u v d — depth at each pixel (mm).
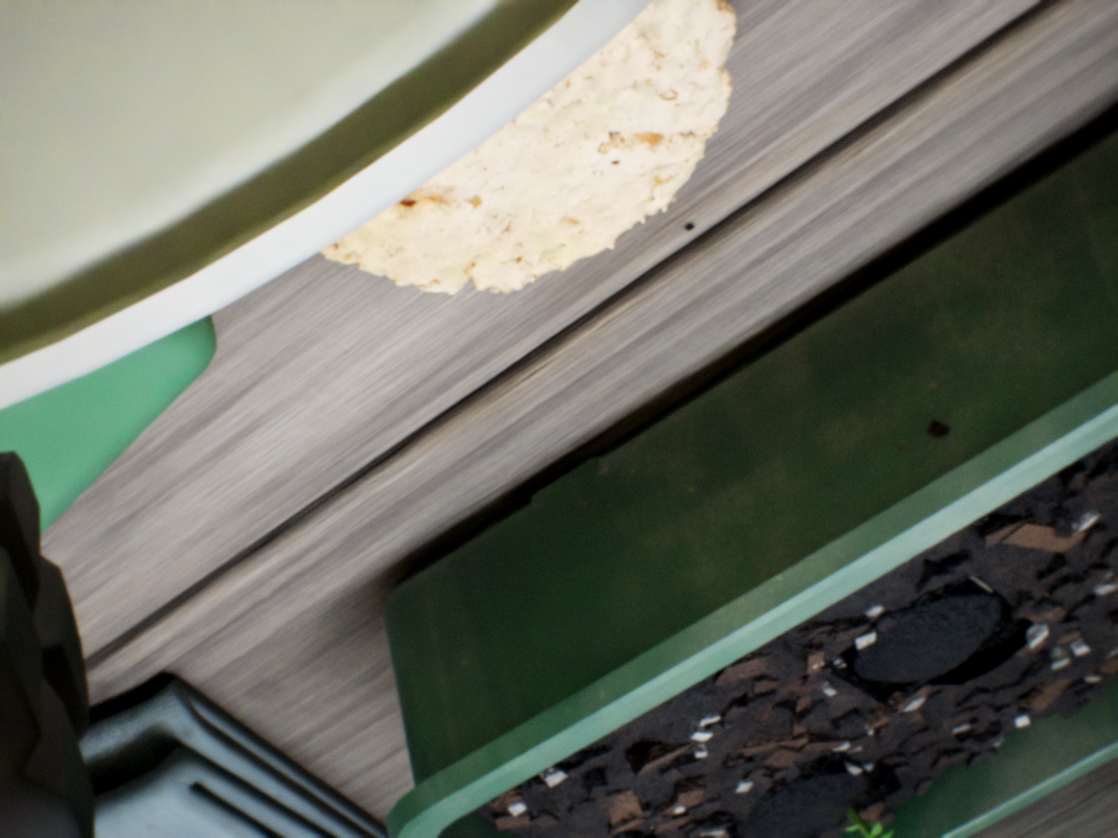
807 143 319
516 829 383
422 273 300
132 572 359
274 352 320
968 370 329
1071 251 328
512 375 350
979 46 318
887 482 329
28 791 98
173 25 175
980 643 368
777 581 325
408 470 359
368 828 466
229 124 170
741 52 296
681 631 331
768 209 332
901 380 336
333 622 395
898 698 384
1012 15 308
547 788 367
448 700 361
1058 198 334
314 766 443
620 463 363
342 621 395
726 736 378
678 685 333
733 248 336
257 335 315
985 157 336
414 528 376
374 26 166
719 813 405
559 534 363
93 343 170
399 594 379
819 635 349
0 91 178
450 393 344
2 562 96
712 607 337
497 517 380
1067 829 500
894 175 333
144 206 171
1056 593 365
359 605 392
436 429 356
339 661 408
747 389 354
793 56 301
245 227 174
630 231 323
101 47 177
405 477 361
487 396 352
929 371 333
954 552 347
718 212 326
